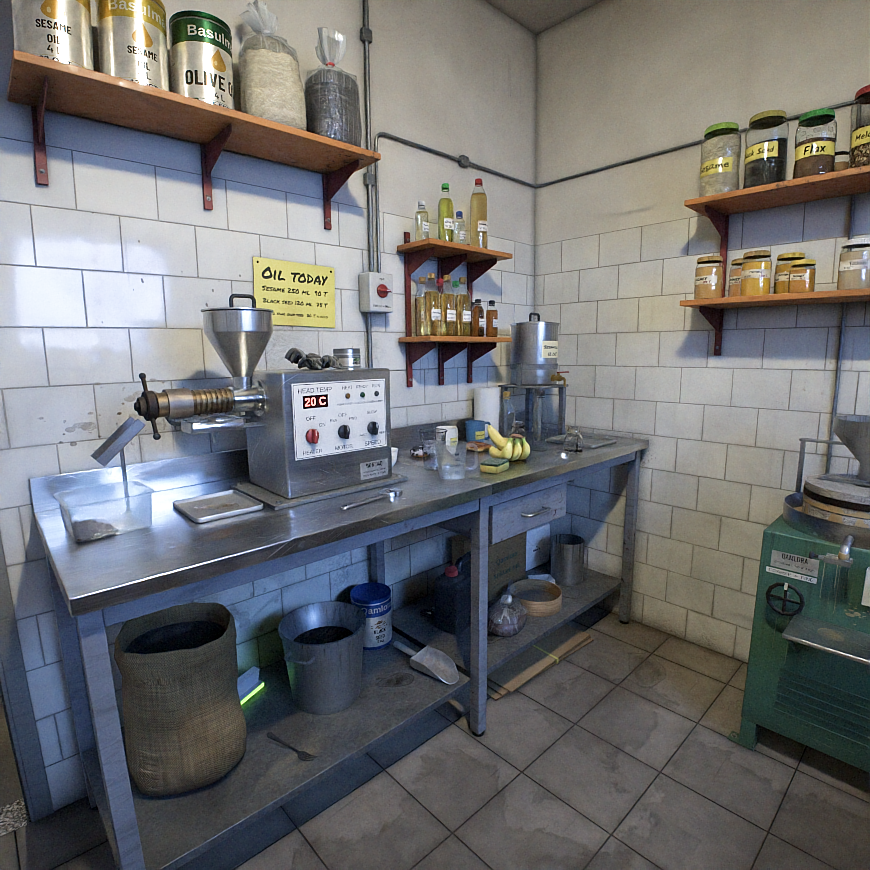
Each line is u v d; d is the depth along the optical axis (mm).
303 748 1372
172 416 1204
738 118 1827
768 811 1352
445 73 2040
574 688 1914
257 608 1740
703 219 1965
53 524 1179
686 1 1896
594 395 2412
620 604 2367
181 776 1181
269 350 1670
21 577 1273
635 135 2115
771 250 1809
